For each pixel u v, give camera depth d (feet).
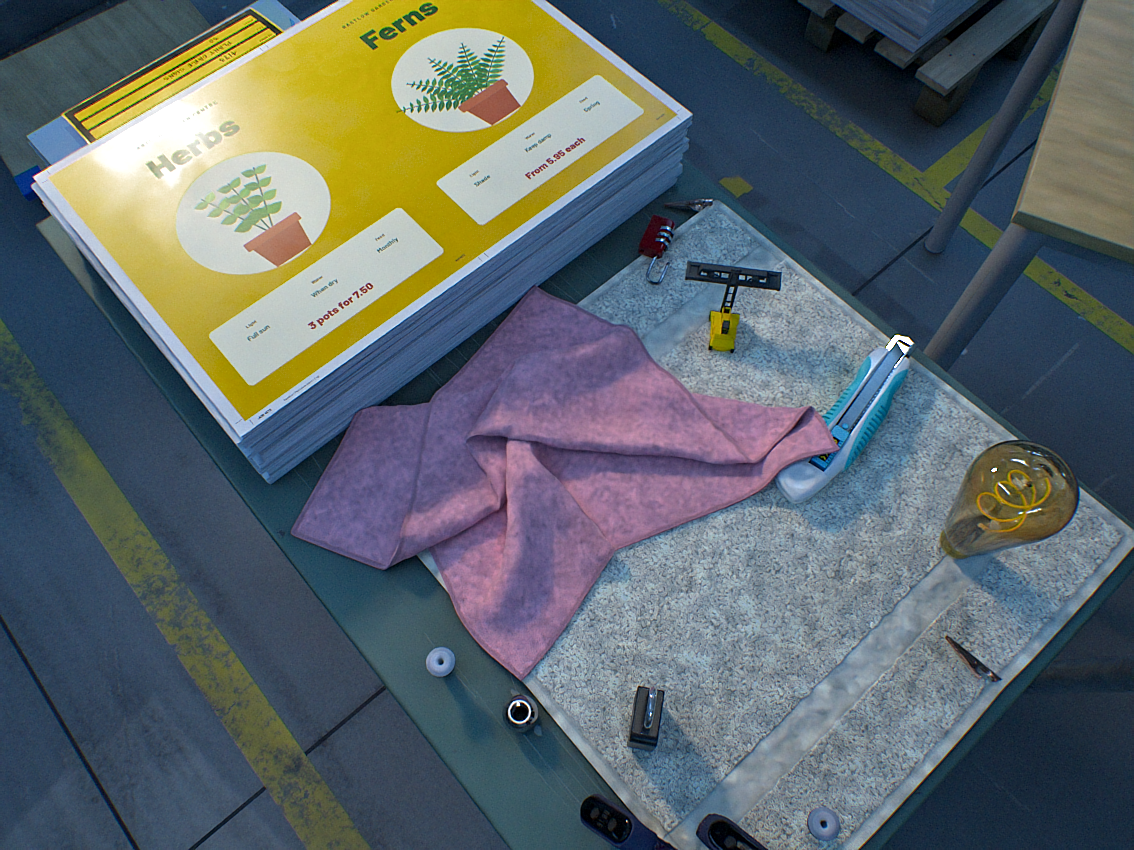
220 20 6.541
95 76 5.756
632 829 1.720
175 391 2.410
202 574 4.704
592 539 2.145
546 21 2.618
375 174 2.378
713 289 2.500
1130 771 4.189
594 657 2.063
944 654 2.049
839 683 2.026
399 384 2.378
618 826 1.733
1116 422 4.977
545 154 2.396
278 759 4.289
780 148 5.895
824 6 5.817
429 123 2.453
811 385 2.361
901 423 2.307
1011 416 5.007
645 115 2.450
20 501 4.907
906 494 2.222
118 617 4.612
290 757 4.292
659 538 2.185
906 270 5.452
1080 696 4.342
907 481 2.237
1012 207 5.645
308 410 2.163
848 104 6.053
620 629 2.090
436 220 2.307
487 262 2.256
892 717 1.991
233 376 2.116
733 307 2.472
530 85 2.507
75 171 2.404
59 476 4.964
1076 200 2.709
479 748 1.995
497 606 2.079
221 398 2.091
